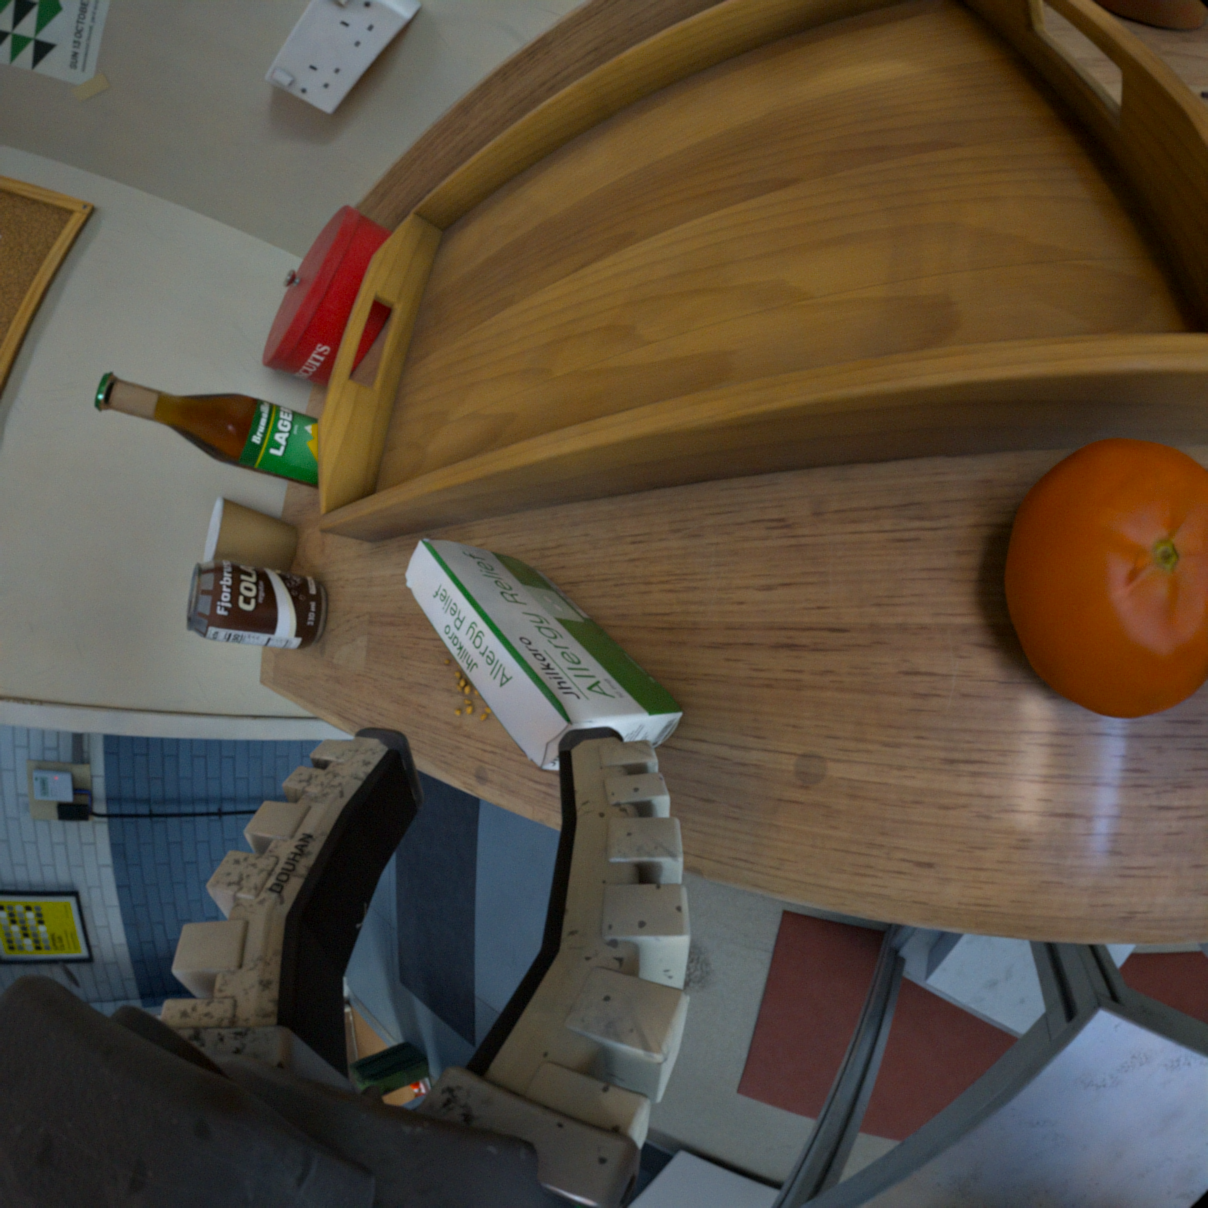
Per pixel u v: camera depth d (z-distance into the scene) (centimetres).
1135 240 7.0
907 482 13.1
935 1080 57.6
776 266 15.7
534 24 25.0
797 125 15.4
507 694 13.8
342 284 37.0
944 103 10.8
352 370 44.5
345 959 6.5
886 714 12.7
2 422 27.5
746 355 16.2
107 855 138.7
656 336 19.0
